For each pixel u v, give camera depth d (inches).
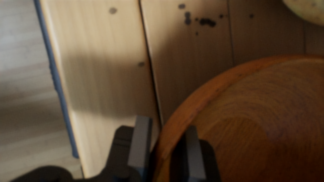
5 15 37.42
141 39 6.08
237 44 6.65
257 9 6.60
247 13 6.56
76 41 5.77
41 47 39.24
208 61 6.55
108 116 6.23
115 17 5.86
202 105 4.34
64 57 5.77
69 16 5.64
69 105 6.01
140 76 6.23
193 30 6.32
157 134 6.60
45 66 39.84
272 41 6.86
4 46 38.10
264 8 6.64
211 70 6.61
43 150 42.04
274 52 6.93
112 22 5.87
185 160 4.26
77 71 5.89
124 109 6.29
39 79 39.98
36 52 39.21
